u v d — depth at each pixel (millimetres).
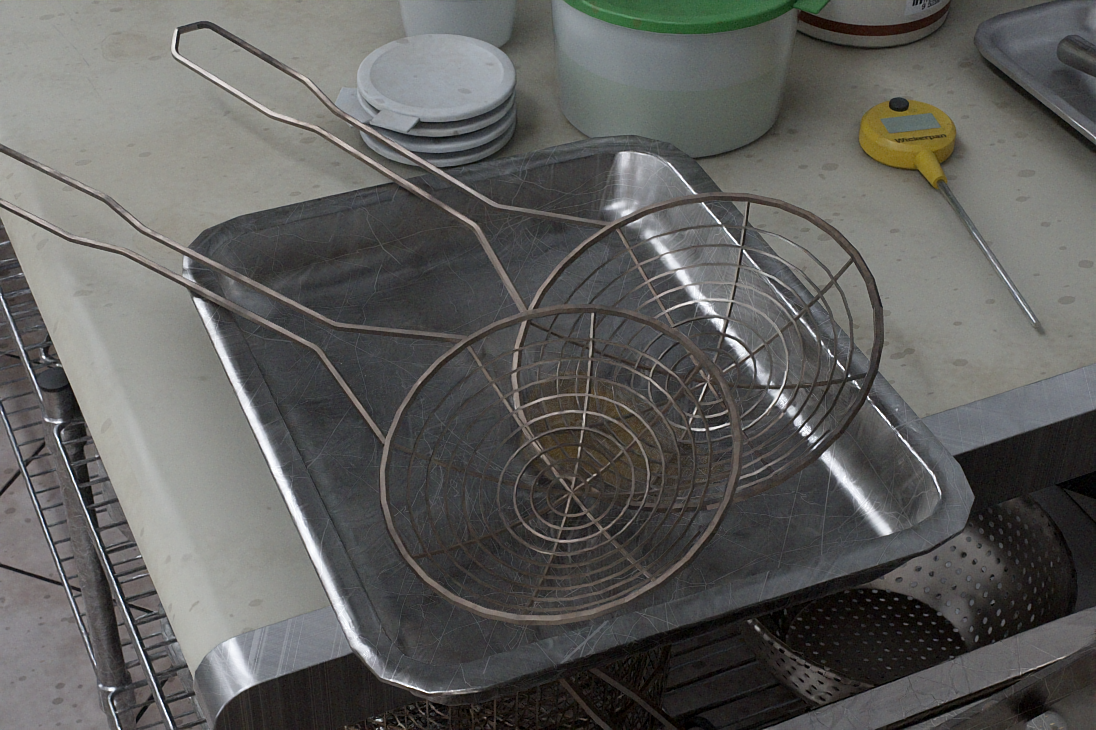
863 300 951
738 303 886
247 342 859
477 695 729
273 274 939
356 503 831
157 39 1139
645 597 789
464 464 851
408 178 959
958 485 787
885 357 917
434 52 1059
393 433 819
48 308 955
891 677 1325
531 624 757
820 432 862
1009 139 1066
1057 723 737
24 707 1890
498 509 818
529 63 1123
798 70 1120
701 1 998
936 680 749
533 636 771
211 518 827
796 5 1002
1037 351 922
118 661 1712
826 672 1199
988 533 1359
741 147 1056
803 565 750
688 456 856
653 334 924
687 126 1028
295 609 786
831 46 1142
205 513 829
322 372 900
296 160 1041
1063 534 1406
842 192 1024
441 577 796
